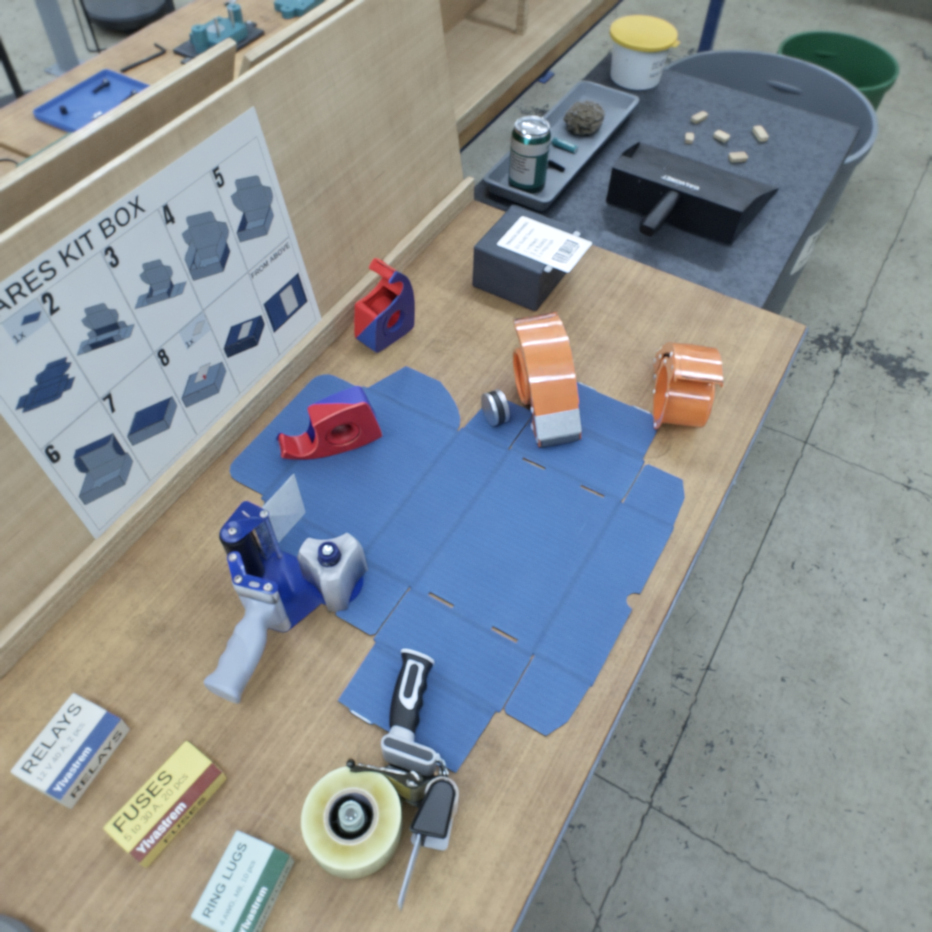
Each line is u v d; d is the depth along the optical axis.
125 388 0.896
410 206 1.249
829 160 1.544
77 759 0.781
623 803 1.667
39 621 0.871
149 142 0.829
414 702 0.814
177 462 0.981
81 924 0.725
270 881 0.724
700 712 1.785
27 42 3.426
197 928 0.726
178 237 0.894
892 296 2.621
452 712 0.846
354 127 1.085
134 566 0.940
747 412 1.107
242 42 1.648
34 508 0.845
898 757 1.738
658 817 1.652
